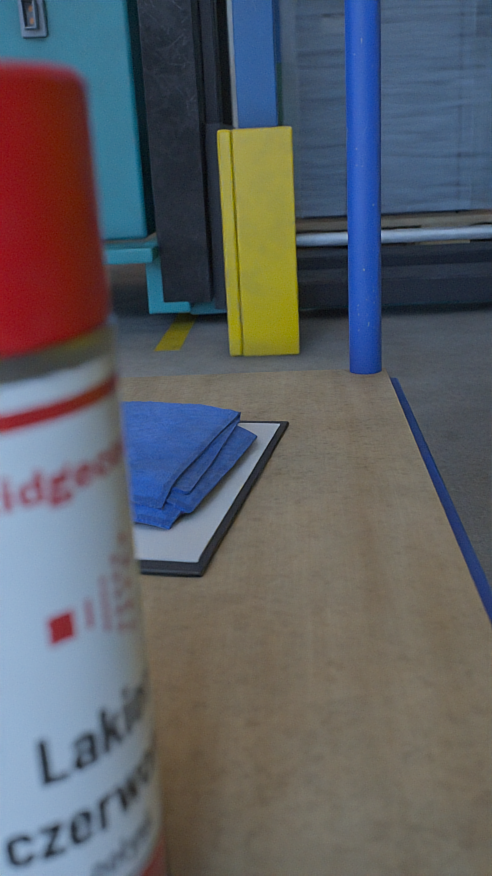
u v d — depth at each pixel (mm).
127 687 183
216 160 1808
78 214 154
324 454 554
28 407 151
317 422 617
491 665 326
